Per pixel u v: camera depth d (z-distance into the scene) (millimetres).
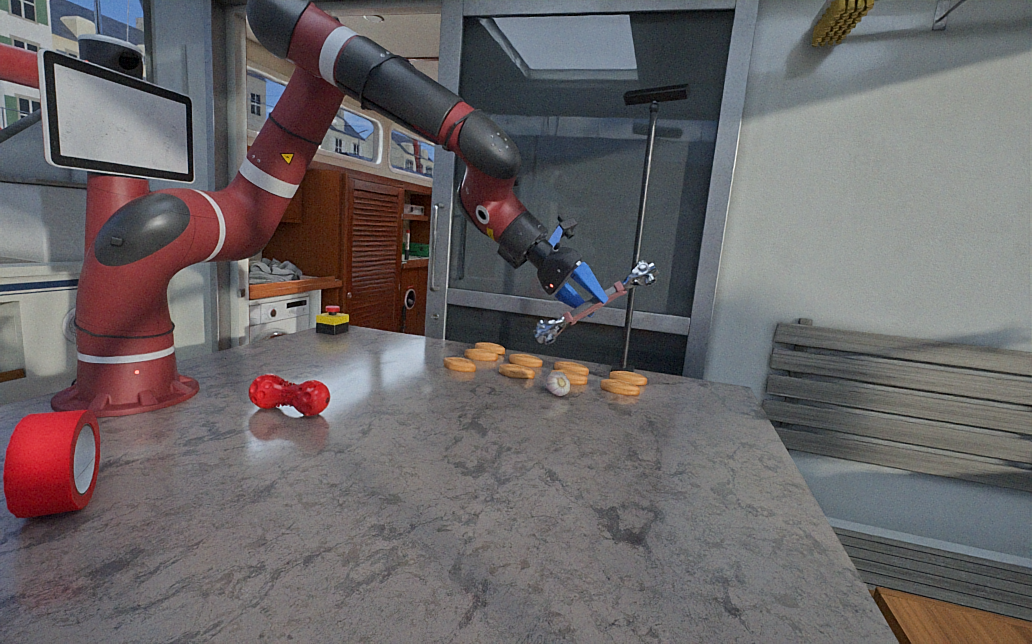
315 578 489
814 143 1353
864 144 1323
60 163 714
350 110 3080
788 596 521
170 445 726
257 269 2475
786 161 1378
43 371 1654
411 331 3793
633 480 741
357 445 776
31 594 440
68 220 1745
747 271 1444
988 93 1237
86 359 815
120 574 472
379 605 462
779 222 1404
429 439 820
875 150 1318
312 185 2786
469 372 1206
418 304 3849
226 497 610
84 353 814
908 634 645
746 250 1437
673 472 777
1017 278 1274
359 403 949
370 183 2994
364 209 2983
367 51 731
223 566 494
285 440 772
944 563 1248
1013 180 1248
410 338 1496
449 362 1215
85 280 779
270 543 534
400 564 519
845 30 1200
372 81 732
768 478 785
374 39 2141
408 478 691
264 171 940
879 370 1366
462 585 496
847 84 1314
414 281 3738
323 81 915
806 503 717
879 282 1359
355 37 736
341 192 2770
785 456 874
